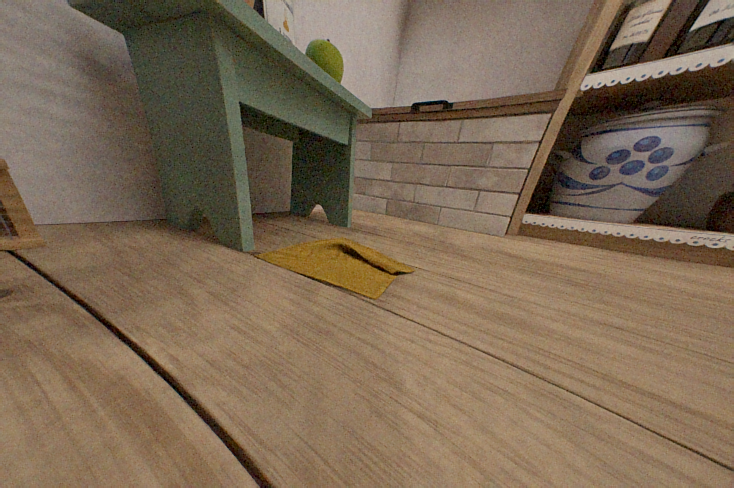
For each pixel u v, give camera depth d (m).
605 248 0.720
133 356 0.152
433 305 0.251
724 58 0.575
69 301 0.200
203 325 0.181
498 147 0.684
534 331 0.231
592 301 0.323
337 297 0.242
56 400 0.128
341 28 0.752
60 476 0.103
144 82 0.355
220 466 0.104
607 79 0.639
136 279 0.238
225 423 0.118
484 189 0.723
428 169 0.794
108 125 0.384
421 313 0.232
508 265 0.435
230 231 0.342
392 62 1.082
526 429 0.136
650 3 0.619
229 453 0.108
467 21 0.983
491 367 0.175
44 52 0.339
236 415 0.122
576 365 0.194
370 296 0.247
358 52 0.850
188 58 0.294
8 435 0.116
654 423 0.158
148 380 0.138
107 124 0.383
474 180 0.731
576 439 0.137
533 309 0.275
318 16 0.667
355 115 0.522
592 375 0.186
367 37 0.876
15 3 0.324
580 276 0.424
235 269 0.280
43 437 0.115
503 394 0.154
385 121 0.838
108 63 0.375
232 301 0.215
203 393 0.131
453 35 1.013
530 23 0.899
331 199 0.597
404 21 1.088
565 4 0.856
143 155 0.420
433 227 0.763
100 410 0.123
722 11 0.586
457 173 0.751
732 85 0.693
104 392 0.131
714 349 0.255
